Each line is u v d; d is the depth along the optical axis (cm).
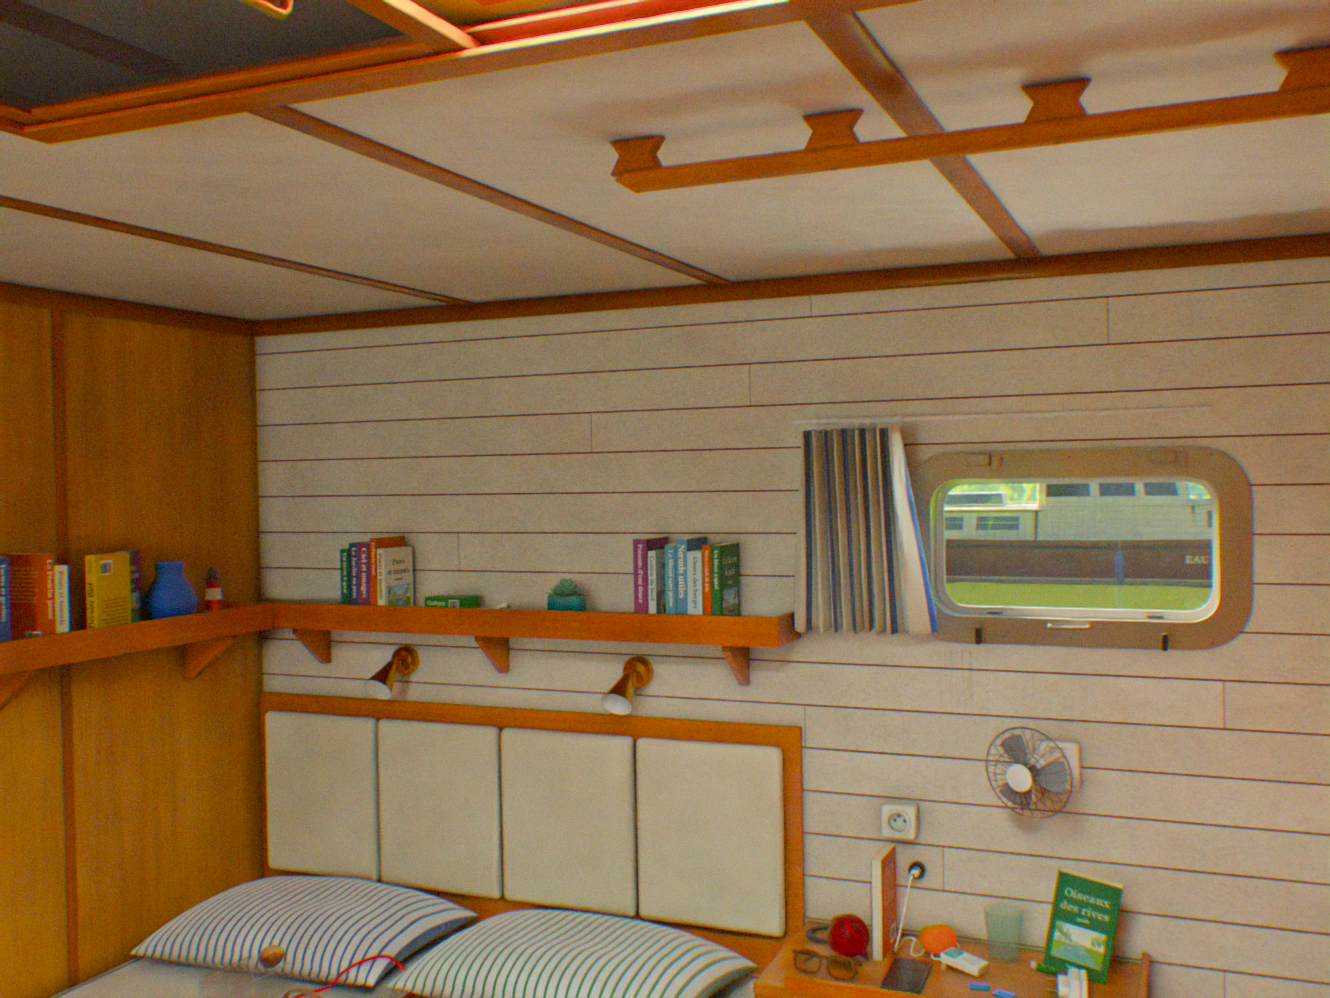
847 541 247.3
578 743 274.7
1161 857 232.8
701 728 266.6
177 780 288.4
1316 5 110.8
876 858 238.3
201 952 260.9
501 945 241.6
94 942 266.6
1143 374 231.9
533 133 147.5
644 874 269.2
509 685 286.6
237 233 203.4
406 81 115.0
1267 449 224.1
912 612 241.5
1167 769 232.0
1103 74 129.1
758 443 261.7
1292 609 223.2
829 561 251.1
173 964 268.0
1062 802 239.5
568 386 278.8
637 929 249.8
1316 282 220.7
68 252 217.4
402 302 285.1
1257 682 226.0
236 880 305.6
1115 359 233.8
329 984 249.0
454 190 175.9
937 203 189.7
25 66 121.1
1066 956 227.8
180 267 234.3
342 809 300.1
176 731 288.2
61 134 130.4
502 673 287.3
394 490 297.7
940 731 248.3
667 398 269.5
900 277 248.6
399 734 293.1
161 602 270.4
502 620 269.4
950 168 165.5
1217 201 191.7
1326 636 221.2
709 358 265.5
